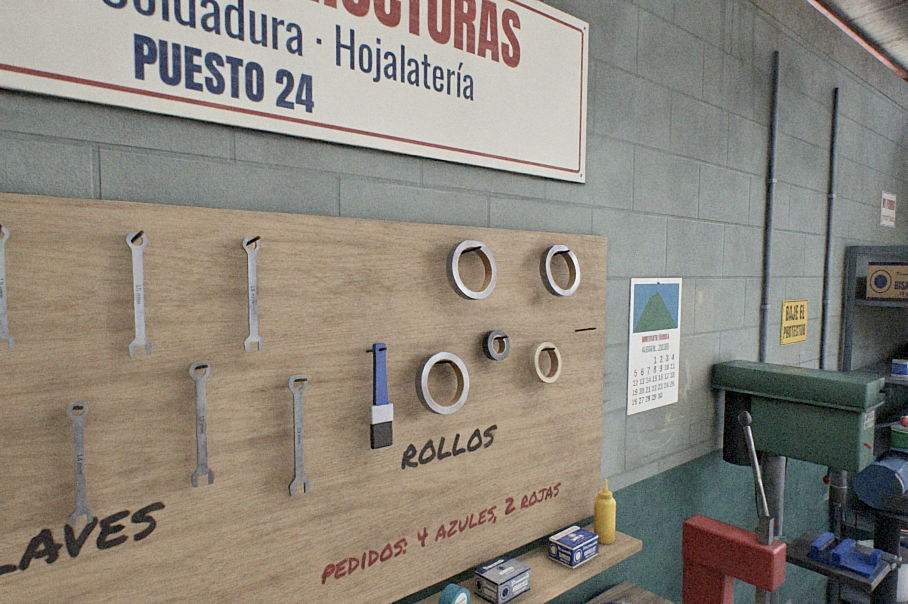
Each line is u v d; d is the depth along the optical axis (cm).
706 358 213.6
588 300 162.7
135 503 90.9
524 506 150.1
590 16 159.4
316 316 109.1
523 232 144.2
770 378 199.1
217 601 100.1
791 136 252.2
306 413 108.9
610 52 166.1
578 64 155.2
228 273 98.2
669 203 191.1
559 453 158.2
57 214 82.3
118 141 88.4
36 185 82.2
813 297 280.0
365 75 113.8
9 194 78.7
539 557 151.8
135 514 91.0
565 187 156.6
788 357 264.0
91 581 87.6
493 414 140.9
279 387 105.2
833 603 315.2
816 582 306.1
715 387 213.6
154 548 93.1
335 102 110.0
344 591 116.5
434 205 128.2
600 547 157.6
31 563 82.7
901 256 368.3
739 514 239.6
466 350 134.1
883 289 298.9
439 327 128.5
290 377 102.9
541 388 151.9
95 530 87.6
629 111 173.7
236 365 99.9
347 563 116.6
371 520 119.7
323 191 110.8
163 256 91.5
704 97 201.9
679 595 210.5
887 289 297.7
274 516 106.0
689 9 192.3
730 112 214.9
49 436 83.2
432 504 130.1
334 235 110.6
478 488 139.1
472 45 131.0
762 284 241.5
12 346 76.5
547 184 151.9
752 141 228.0
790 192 254.9
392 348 120.7
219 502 99.4
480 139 134.2
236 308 99.4
